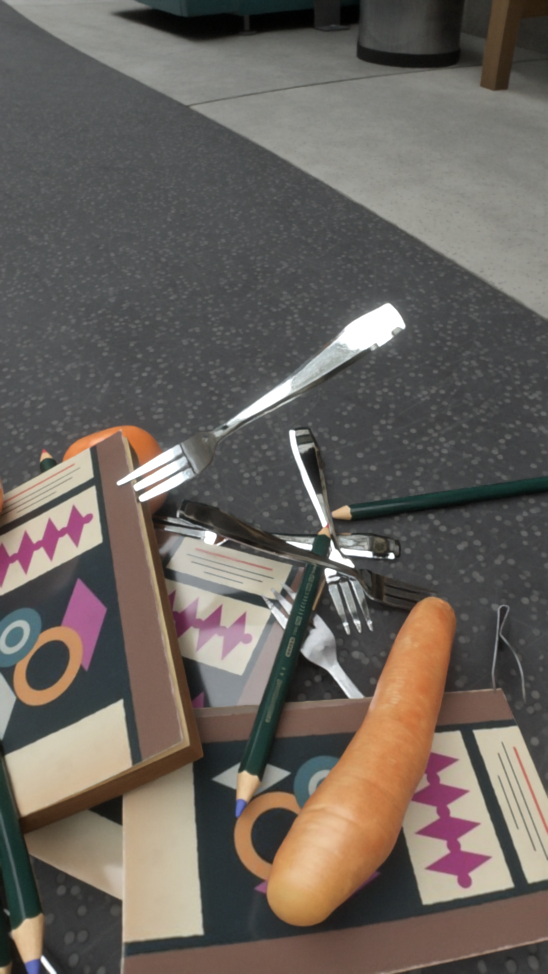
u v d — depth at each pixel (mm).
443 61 1192
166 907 194
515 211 688
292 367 485
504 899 215
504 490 383
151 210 690
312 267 596
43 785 211
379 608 334
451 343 507
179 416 444
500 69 1047
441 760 256
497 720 276
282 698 256
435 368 484
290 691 302
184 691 228
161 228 657
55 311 543
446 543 365
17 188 753
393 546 359
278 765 242
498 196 717
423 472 405
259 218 672
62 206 705
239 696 283
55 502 303
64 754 216
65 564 274
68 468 315
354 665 312
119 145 854
